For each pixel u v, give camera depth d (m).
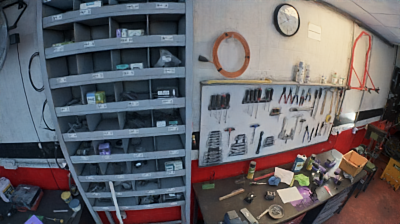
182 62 1.062
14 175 1.286
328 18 1.301
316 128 1.803
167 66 1.013
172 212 1.860
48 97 0.854
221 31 1.204
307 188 1.509
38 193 1.271
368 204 1.795
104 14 0.767
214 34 1.205
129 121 1.072
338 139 2.080
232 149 1.602
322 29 1.339
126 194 1.246
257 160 1.789
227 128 1.515
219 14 1.151
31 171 1.315
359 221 1.585
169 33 1.138
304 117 1.680
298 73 1.411
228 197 1.526
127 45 0.859
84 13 0.738
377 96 2.029
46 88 0.832
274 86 1.449
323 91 1.608
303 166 1.854
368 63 1.671
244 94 1.419
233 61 1.313
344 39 1.434
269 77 1.429
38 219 1.059
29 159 1.265
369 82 1.821
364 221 1.545
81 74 0.861
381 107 2.217
